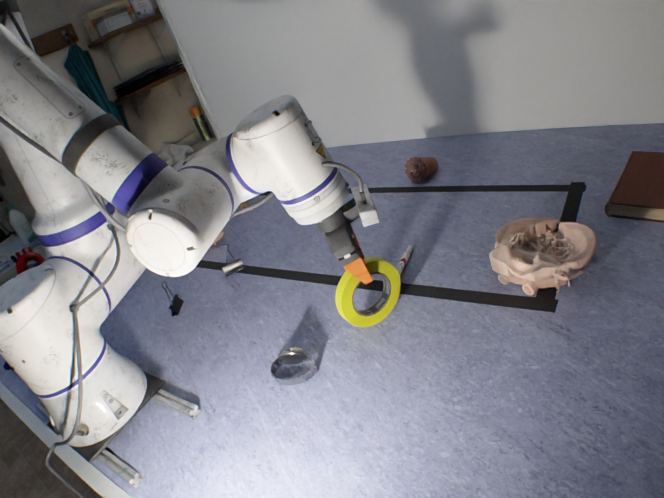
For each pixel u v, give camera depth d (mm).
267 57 1629
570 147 1122
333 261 1043
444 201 1103
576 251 719
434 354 713
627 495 436
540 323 688
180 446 720
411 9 1257
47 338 677
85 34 2047
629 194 822
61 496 1803
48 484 1886
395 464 575
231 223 1430
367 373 727
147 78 2163
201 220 551
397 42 1343
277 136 590
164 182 552
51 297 686
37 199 745
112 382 770
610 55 1050
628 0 951
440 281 858
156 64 2372
